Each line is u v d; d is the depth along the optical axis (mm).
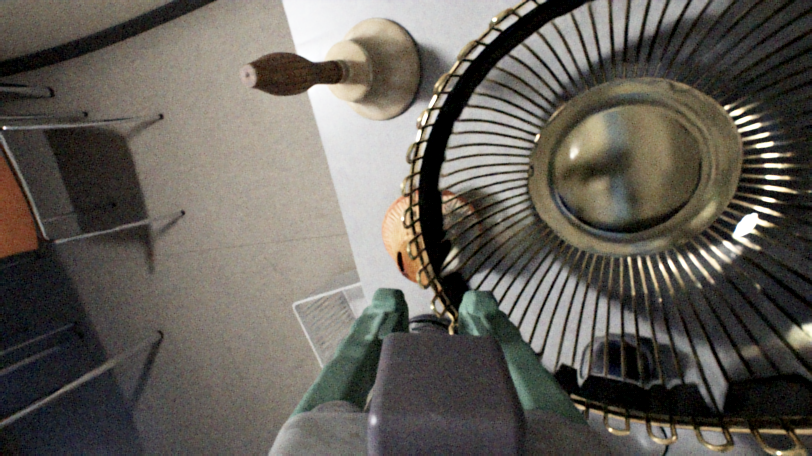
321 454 105
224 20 1514
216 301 2005
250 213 1750
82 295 2426
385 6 367
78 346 2602
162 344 2282
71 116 1893
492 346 112
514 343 185
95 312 2431
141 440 2653
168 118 1766
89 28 1583
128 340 2394
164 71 1696
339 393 151
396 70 357
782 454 219
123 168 1971
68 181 2152
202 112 1684
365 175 425
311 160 1549
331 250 1641
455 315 290
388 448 88
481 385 96
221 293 1974
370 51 336
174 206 1917
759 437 227
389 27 362
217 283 1964
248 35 1494
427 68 368
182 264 2019
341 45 334
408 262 347
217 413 2274
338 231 1600
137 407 2565
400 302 214
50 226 2327
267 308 1883
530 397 150
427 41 361
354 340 186
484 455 87
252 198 1720
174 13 1540
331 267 1667
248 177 1694
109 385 2608
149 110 1794
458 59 221
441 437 86
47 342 2704
